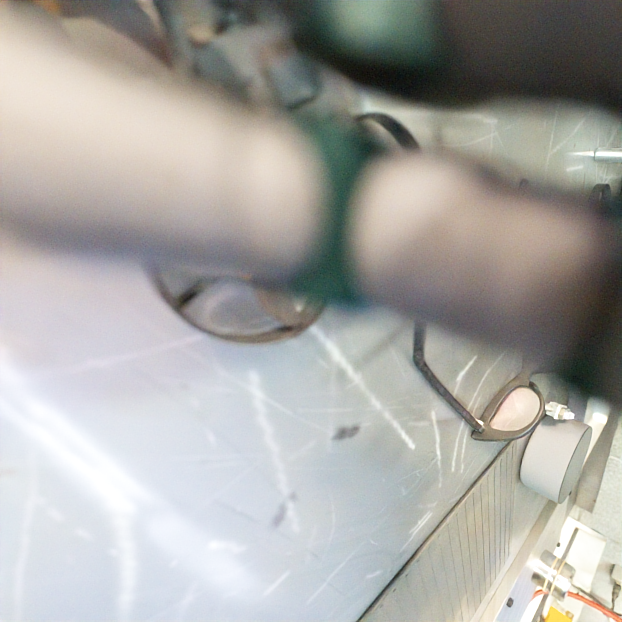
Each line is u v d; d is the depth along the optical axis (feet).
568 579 2.026
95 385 0.277
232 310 0.343
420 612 0.938
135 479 0.319
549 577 2.052
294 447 0.454
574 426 1.347
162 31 0.249
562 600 2.021
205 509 0.382
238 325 0.351
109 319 0.272
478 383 0.839
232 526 0.415
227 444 0.380
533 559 1.957
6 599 0.273
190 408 0.339
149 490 0.331
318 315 0.374
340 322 0.453
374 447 0.589
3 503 0.256
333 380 0.473
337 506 0.558
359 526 0.622
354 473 0.567
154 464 0.328
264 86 0.226
